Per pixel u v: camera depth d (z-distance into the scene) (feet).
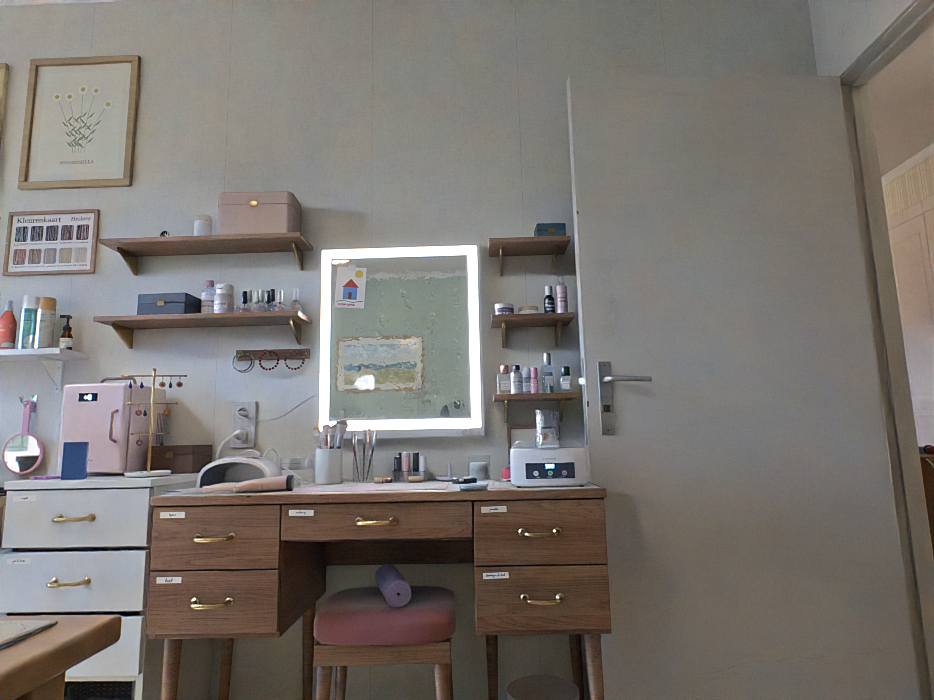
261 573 4.700
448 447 6.279
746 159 6.079
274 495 4.778
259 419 6.394
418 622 4.752
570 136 6.130
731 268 5.889
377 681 5.944
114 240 6.246
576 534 4.664
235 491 4.764
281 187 6.800
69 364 6.561
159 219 6.790
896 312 6.048
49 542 4.923
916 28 5.507
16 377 6.559
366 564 6.022
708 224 5.953
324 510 4.759
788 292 5.872
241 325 6.506
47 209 6.856
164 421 6.426
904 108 10.320
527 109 6.845
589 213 5.925
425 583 6.074
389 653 4.750
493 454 6.252
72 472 5.117
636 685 5.249
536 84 6.890
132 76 7.005
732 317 5.811
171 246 6.400
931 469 6.119
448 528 4.704
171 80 7.058
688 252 5.899
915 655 5.546
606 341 5.726
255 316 6.068
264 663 6.007
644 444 5.584
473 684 5.909
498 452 6.253
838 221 6.010
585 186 5.968
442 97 6.905
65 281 6.713
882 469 5.631
